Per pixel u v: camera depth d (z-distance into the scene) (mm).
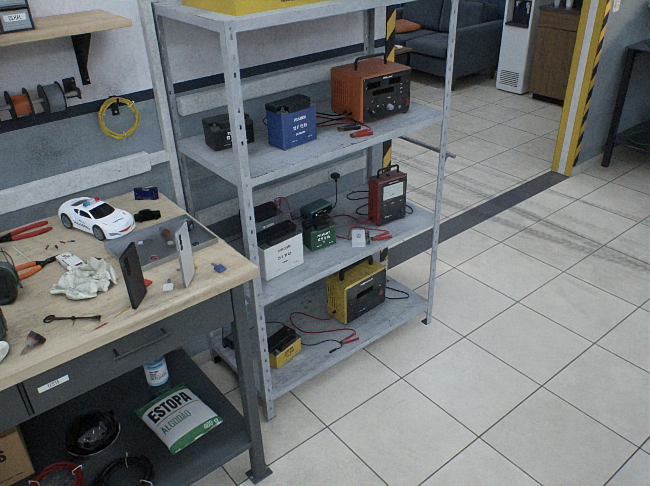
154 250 1691
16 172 1779
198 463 1897
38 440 1996
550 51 5277
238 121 1665
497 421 2259
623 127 4352
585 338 2657
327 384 2453
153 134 2012
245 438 1979
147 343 1472
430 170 4280
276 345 2356
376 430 2237
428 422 2263
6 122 1708
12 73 1668
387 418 2286
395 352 2610
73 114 1818
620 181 4035
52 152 1823
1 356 1290
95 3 1734
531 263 3193
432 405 2337
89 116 1852
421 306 2697
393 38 2538
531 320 2775
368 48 2469
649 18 3944
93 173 1897
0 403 1321
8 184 1778
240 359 1773
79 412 1946
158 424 1966
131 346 1488
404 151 4604
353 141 2016
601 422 2240
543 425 2235
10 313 1455
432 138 4826
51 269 1623
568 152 4063
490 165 4327
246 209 1808
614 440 2166
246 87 2132
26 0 1456
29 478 1866
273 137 1975
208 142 2000
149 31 1832
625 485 2003
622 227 3498
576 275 3083
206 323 1618
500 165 4322
